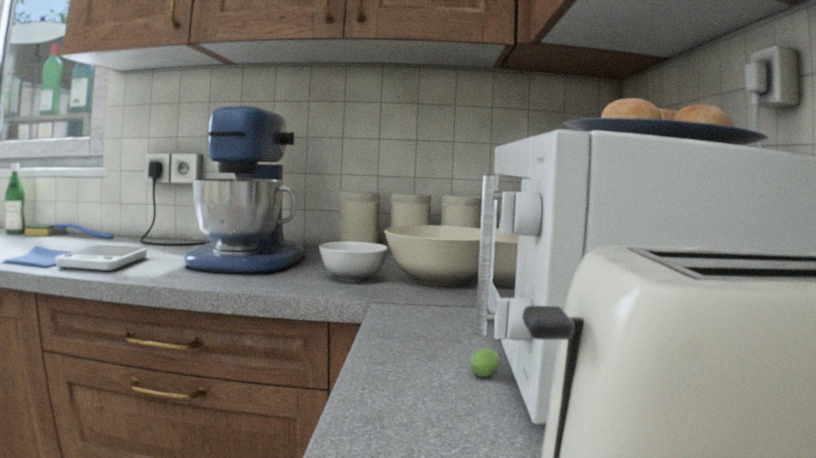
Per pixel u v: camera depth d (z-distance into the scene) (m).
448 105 1.558
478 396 0.589
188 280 1.064
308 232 1.597
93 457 1.078
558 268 0.471
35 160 1.665
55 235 1.532
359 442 0.471
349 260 1.111
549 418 0.334
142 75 1.546
